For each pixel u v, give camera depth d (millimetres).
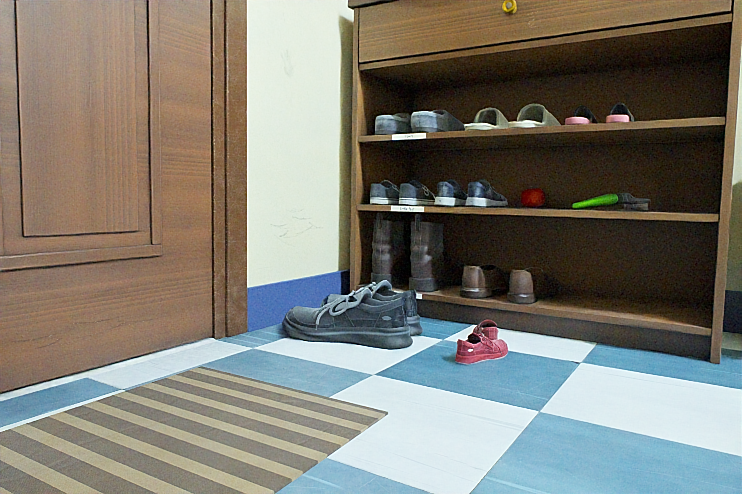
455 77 1574
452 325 1383
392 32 1435
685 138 1302
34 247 878
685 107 1374
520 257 1619
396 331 1157
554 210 1246
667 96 1393
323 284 1516
